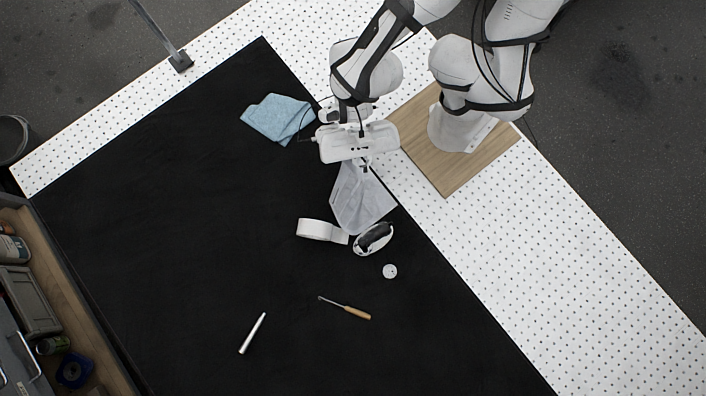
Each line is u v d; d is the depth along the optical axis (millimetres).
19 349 1298
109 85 2144
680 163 2034
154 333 1226
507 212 1288
